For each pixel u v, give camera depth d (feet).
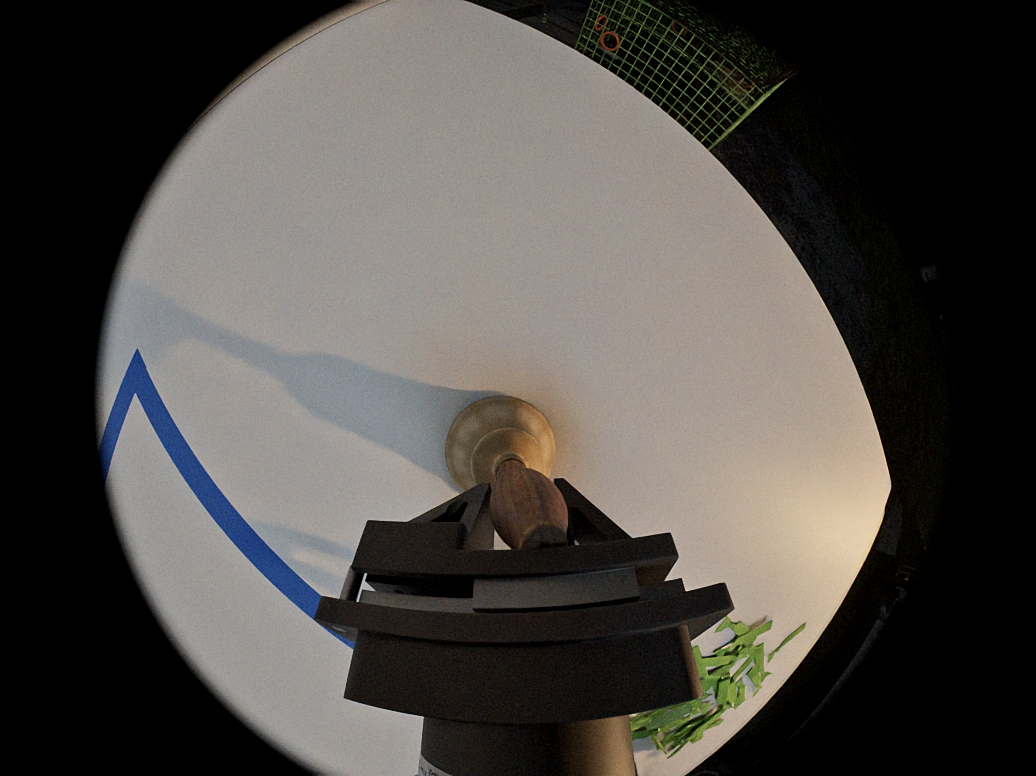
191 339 0.601
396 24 0.695
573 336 0.794
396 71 0.706
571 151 0.806
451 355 0.742
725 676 0.877
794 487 0.947
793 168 4.248
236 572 0.613
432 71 0.729
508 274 0.768
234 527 0.620
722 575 0.881
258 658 0.600
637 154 0.848
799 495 0.955
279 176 0.648
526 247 0.777
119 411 0.519
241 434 0.638
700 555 0.861
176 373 0.588
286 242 0.662
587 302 0.802
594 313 0.805
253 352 0.648
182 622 0.536
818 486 0.983
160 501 0.558
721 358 0.877
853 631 4.853
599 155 0.822
